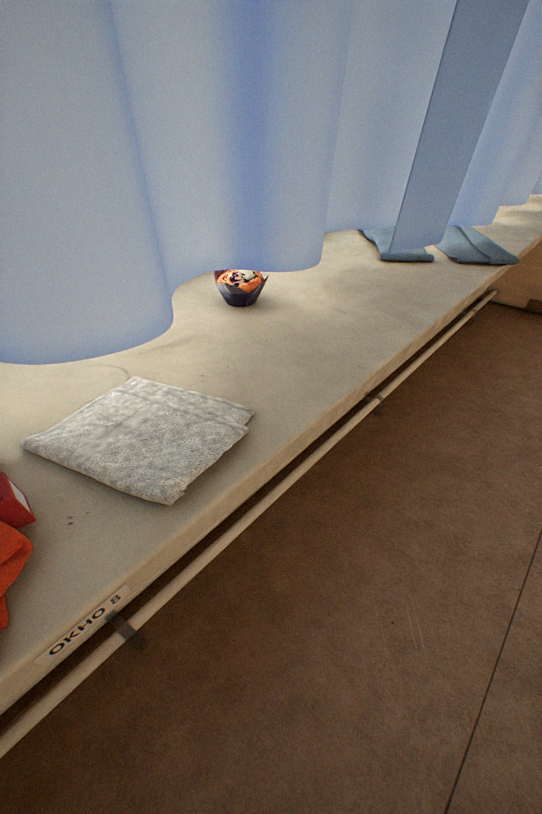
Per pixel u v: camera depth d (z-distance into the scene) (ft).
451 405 5.277
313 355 1.784
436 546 3.559
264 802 2.222
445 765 2.368
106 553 0.976
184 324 1.999
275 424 1.390
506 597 3.201
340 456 4.448
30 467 1.197
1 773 2.289
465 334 6.977
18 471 1.183
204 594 3.155
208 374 1.635
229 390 1.548
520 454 4.552
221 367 1.682
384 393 4.961
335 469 4.286
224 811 2.190
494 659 2.835
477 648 2.890
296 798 2.238
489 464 4.409
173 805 2.203
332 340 1.904
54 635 0.830
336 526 3.702
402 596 3.185
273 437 1.335
